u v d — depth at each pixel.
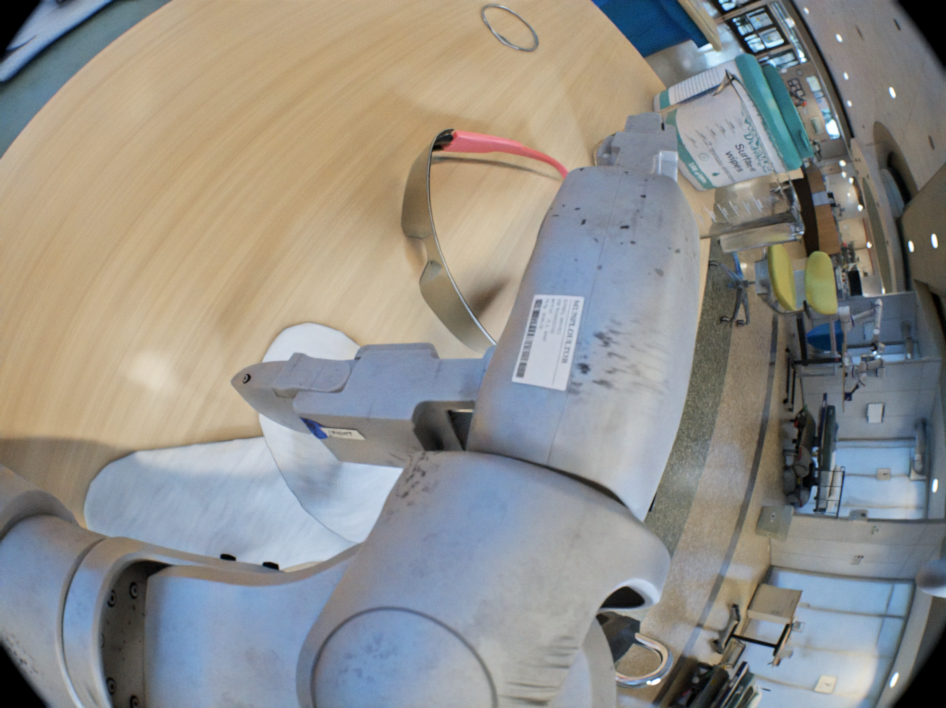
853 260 9.264
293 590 0.052
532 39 0.261
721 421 2.368
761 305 3.182
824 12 3.242
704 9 0.851
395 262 0.188
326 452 0.151
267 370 0.111
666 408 0.060
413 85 0.197
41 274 0.088
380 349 0.107
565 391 0.062
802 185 6.156
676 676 2.272
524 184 0.238
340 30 0.170
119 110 0.104
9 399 0.075
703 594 2.356
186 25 0.116
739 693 1.760
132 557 0.050
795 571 3.532
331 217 0.170
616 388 0.060
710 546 2.340
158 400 0.124
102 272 0.109
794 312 1.964
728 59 5.235
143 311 0.122
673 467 1.942
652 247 0.066
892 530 1.904
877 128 4.188
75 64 0.175
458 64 0.216
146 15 0.222
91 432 0.103
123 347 0.116
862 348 5.049
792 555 3.464
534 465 0.059
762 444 3.079
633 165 0.091
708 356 2.252
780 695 2.161
